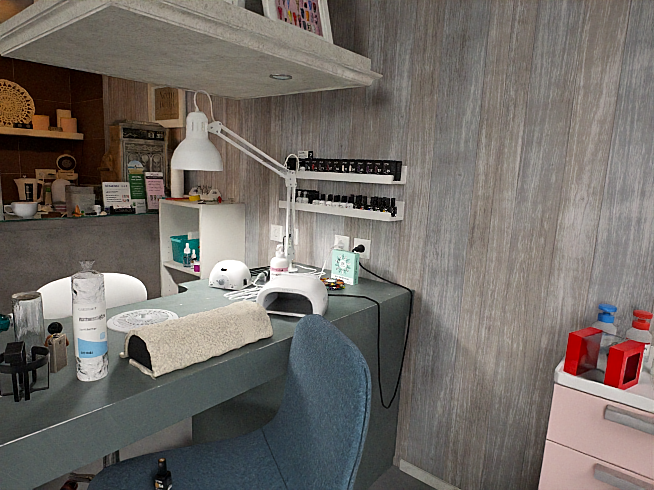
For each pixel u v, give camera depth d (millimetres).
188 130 1493
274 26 1047
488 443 1599
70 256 2073
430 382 1729
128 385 886
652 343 1247
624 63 1220
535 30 1357
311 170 1898
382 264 1817
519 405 1512
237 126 2315
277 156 2146
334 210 1811
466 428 1650
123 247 2268
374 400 1661
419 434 1787
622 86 1229
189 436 2017
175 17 846
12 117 3317
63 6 841
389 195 1760
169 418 921
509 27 1404
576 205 1336
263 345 1118
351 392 825
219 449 1119
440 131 1593
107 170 2392
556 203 1371
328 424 890
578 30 1283
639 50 1195
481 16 1457
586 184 1313
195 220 2553
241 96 1727
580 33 1280
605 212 1289
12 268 1894
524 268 1454
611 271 1294
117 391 861
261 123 2194
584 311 1352
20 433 713
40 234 1960
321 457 899
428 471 1778
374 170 1683
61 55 1161
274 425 1141
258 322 1137
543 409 1461
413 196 1692
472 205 1546
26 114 3432
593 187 1302
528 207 1426
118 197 2351
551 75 1342
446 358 1673
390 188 1754
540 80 1363
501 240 1493
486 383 1581
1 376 895
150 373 929
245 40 982
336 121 1892
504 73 1430
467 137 1531
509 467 1557
